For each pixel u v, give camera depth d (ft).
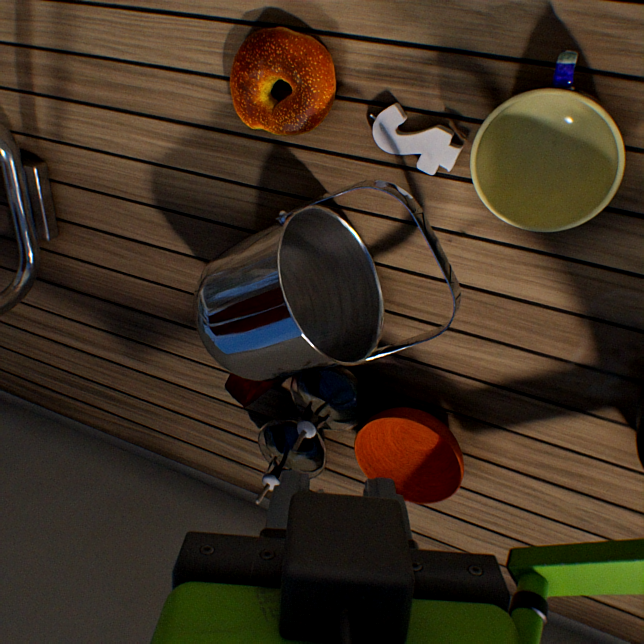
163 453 3.147
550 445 2.169
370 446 2.380
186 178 2.265
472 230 1.908
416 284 2.080
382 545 0.526
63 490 3.083
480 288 1.994
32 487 3.087
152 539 2.877
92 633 2.497
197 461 3.061
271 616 0.535
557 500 2.268
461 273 1.993
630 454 2.052
